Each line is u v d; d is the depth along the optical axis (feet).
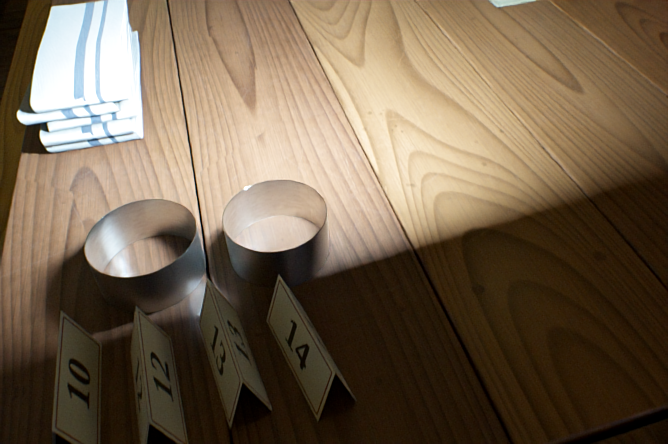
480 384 1.286
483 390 1.276
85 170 1.873
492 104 2.056
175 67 2.326
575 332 1.371
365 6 2.656
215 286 1.508
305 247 1.434
